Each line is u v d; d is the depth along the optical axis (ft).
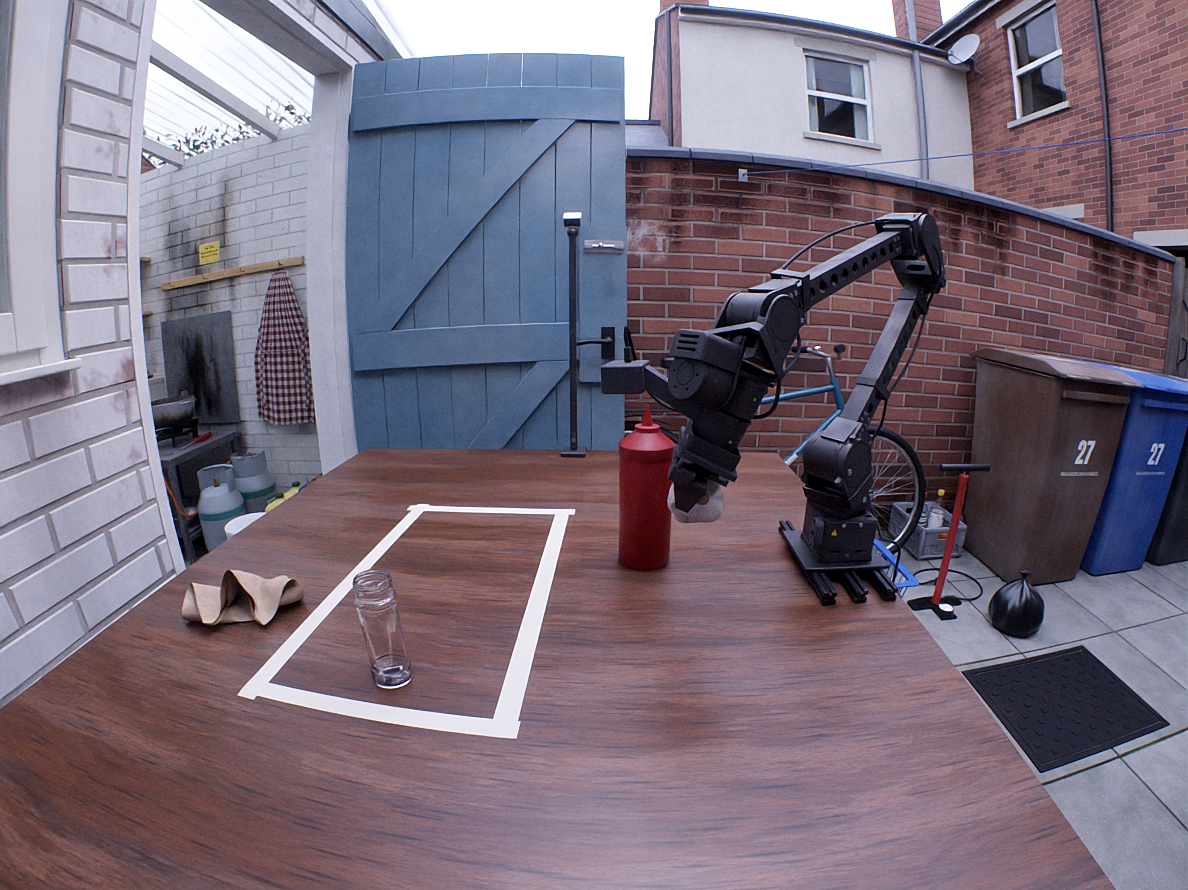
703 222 7.563
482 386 5.655
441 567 2.656
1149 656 4.434
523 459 4.498
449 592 2.422
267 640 1.919
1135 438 5.725
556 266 5.425
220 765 1.240
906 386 8.169
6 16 1.072
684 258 7.720
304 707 1.576
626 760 1.468
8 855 0.687
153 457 2.609
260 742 1.375
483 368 5.604
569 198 5.238
